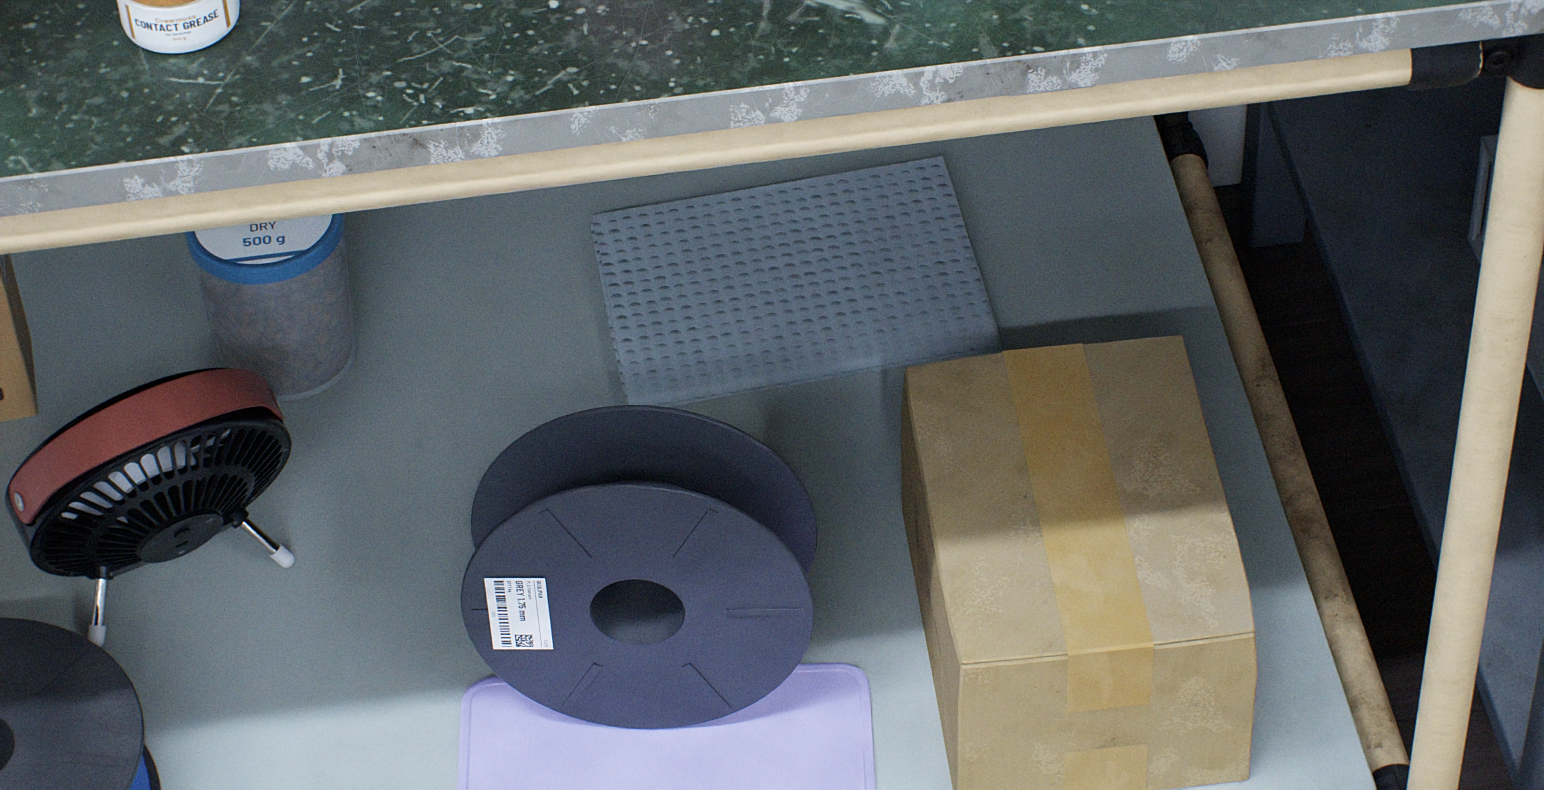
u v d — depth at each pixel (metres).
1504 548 2.179
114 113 1.551
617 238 2.402
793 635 2.037
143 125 1.545
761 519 2.062
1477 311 1.733
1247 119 2.544
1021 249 2.380
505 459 2.036
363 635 2.160
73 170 1.526
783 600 2.018
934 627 2.081
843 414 2.277
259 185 1.546
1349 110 2.471
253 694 2.129
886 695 2.112
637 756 2.083
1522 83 1.618
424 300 2.366
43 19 1.599
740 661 2.053
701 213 2.416
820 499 2.226
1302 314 2.556
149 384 2.075
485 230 2.412
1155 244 2.379
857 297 2.353
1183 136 2.480
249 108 1.550
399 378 2.315
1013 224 2.398
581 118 1.545
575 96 1.548
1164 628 1.969
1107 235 2.387
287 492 2.246
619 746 2.089
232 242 2.235
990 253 2.378
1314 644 2.127
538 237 2.405
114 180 1.532
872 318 2.338
